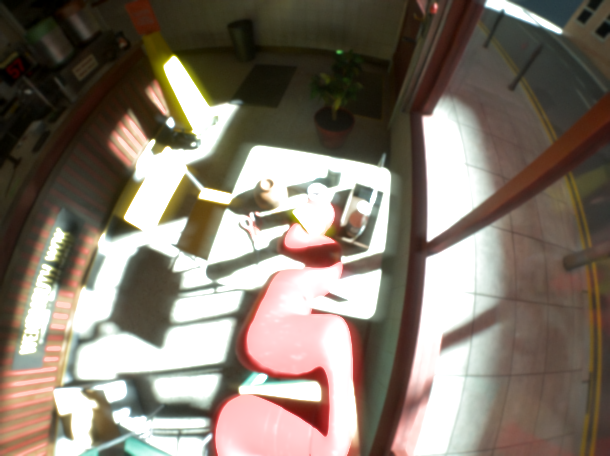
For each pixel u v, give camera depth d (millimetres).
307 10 1957
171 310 1413
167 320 1386
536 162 361
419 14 1150
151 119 1737
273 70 2368
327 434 187
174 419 1122
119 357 1265
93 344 1285
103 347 1284
